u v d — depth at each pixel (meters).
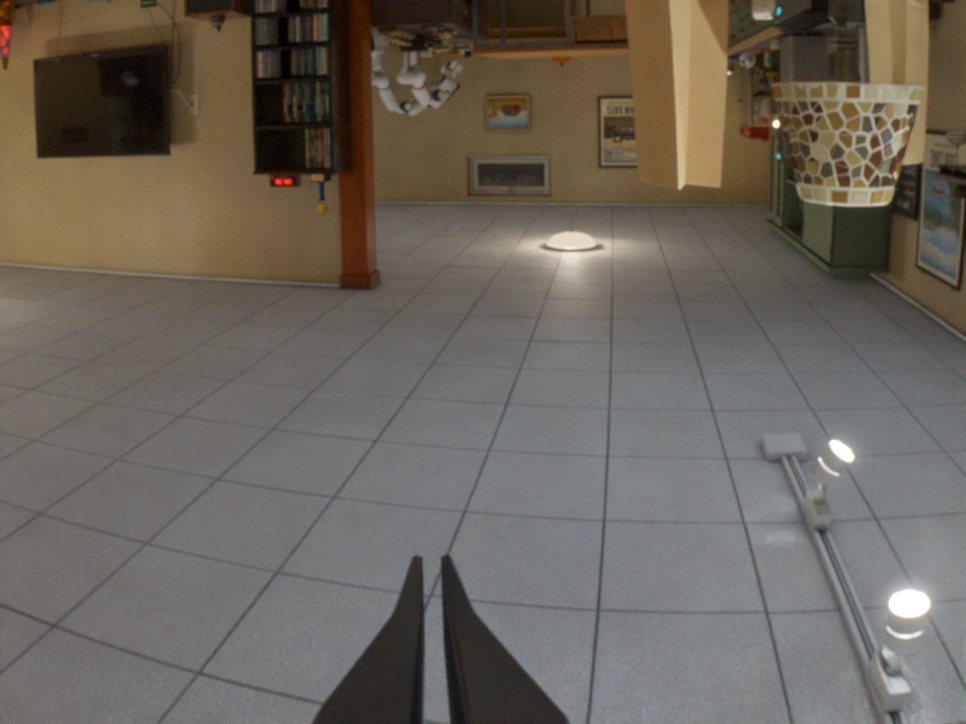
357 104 3.707
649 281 3.821
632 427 2.044
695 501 1.598
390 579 1.356
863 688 0.907
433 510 1.630
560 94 6.820
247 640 1.148
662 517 1.542
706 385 2.324
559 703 0.989
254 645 1.136
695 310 3.232
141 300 3.580
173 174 4.015
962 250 2.557
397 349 2.833
